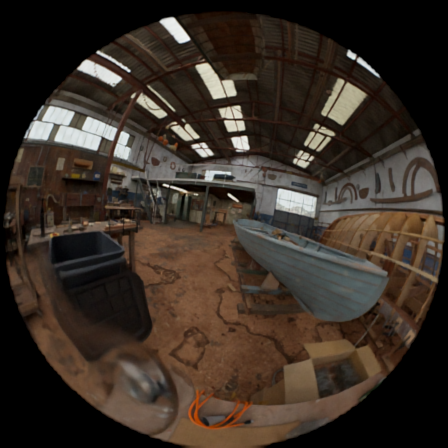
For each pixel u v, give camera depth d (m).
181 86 3.150
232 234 6.965
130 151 5.439
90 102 1.606
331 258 0.710
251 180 11.067
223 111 5.244
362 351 0.190
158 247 3.138
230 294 1.802
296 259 1.044
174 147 5.298
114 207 3.500
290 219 10.510
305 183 9.824
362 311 0.442
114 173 4.766
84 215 2.210
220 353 0.831
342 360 0.247
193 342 0.909
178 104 4.298
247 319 1.314
